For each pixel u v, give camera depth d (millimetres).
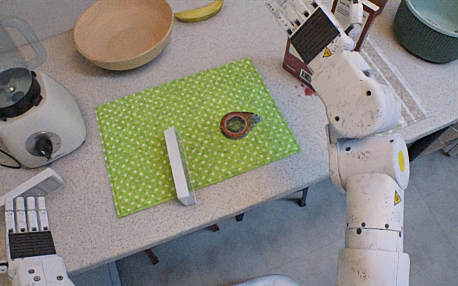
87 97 788
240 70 815
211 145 714
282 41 869
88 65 839
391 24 905
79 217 642
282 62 832
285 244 1497
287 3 520
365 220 388
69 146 683
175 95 780
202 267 1451
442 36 738
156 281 1421
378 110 379
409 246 1474
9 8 786
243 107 761
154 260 1414
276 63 831
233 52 851
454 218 1532
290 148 709
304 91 786
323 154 705
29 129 599
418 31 775
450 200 1578
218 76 807
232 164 692
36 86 597
